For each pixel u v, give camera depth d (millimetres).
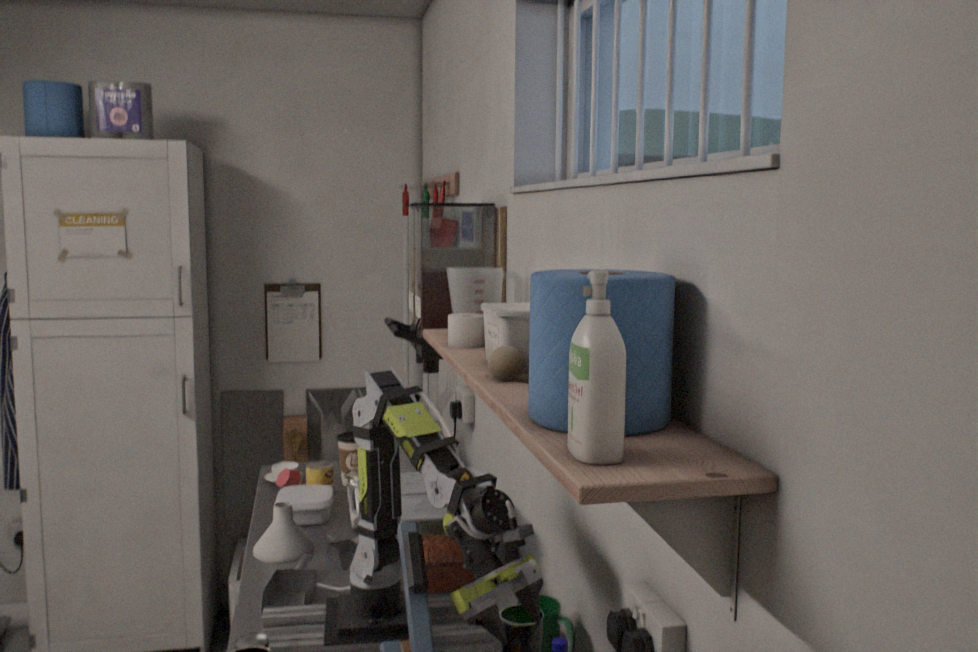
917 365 703
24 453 3037
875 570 761
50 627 3131
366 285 3712
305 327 3672
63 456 3069
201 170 3430
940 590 682
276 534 2025
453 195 2920
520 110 2047
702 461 961
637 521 1317
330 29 3554
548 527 1816
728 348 1020
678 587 1173
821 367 835
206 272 3535
